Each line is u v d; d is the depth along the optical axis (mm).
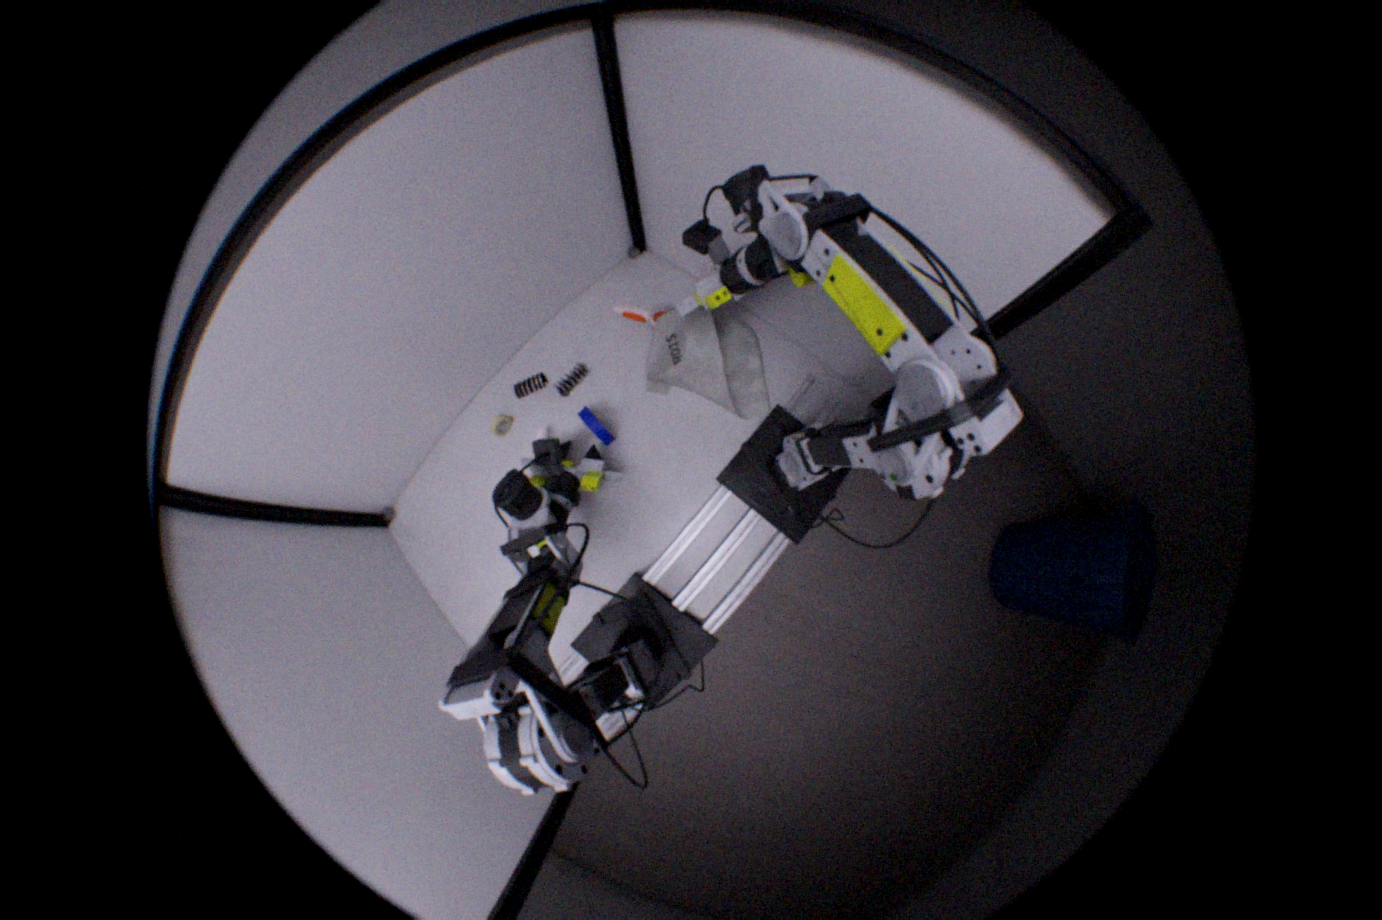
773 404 679
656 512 614
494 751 134
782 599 1240
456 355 542
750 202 233
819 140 280
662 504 618
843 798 931
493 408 659
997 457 1438
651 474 633
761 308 703
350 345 307
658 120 375
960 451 200
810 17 115
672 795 952
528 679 170
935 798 863
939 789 884
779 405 640
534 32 154
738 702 1112
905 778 943
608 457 639
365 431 419
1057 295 195
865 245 197
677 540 573
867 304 186
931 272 340
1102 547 603
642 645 432
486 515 596
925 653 1160
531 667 181
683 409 669
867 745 1030
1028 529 1118
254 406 169
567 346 703
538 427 650
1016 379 1440
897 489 250
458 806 180
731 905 621
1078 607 624
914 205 277
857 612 1224
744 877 737
